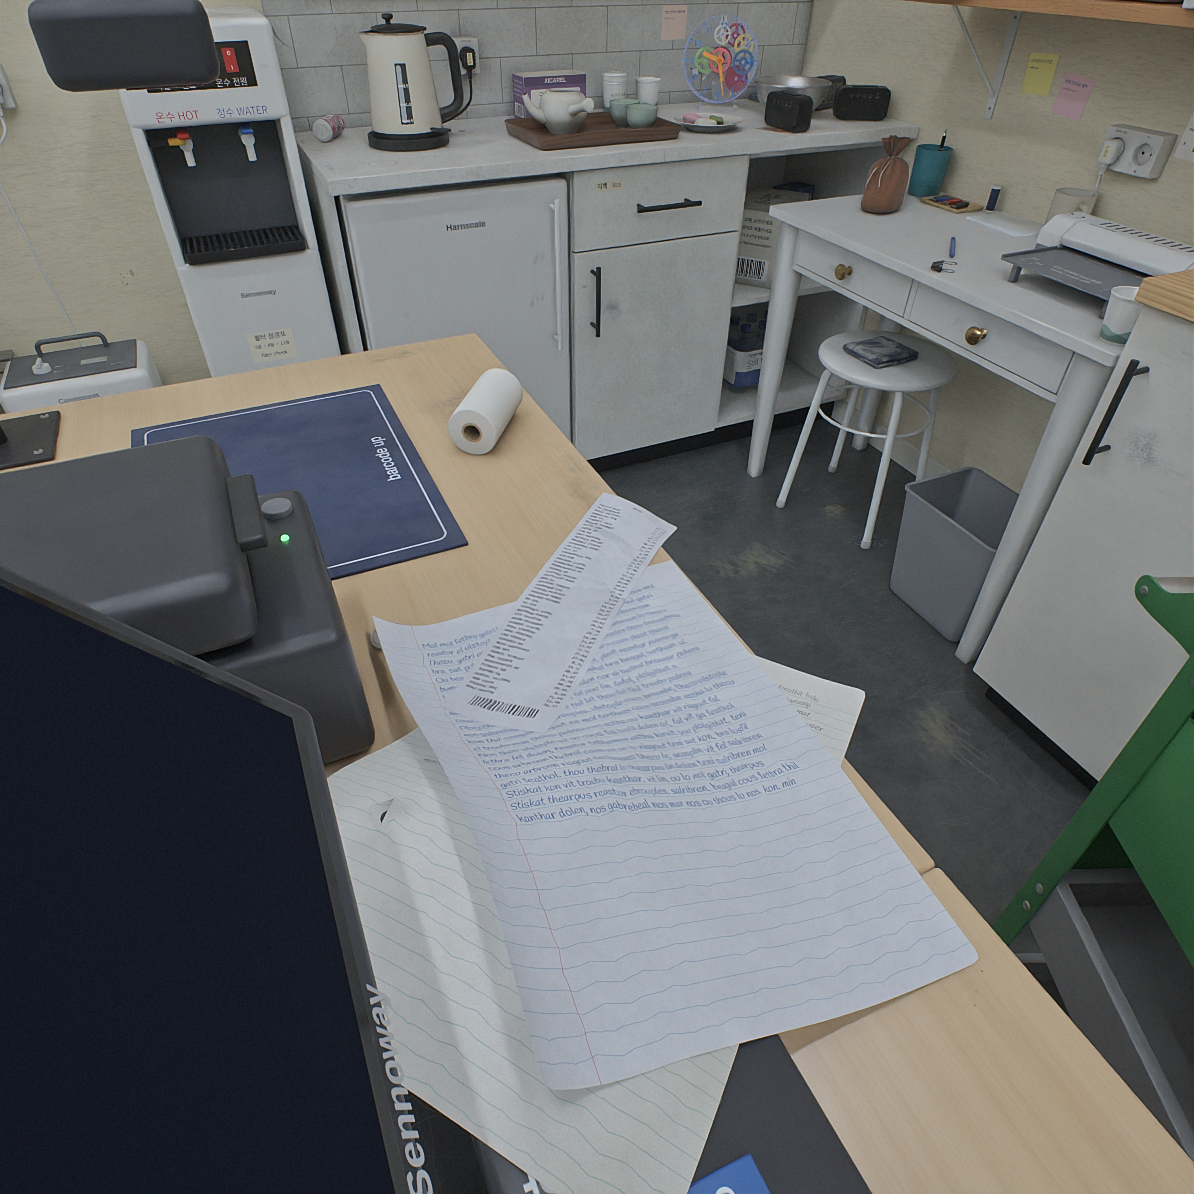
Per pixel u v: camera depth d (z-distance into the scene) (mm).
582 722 413
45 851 149
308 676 353
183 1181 127
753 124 1950
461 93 1721
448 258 1693
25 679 175
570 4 1930
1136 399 1125
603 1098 251
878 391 2296
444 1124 277
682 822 358
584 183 1717
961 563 1648
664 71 2121
